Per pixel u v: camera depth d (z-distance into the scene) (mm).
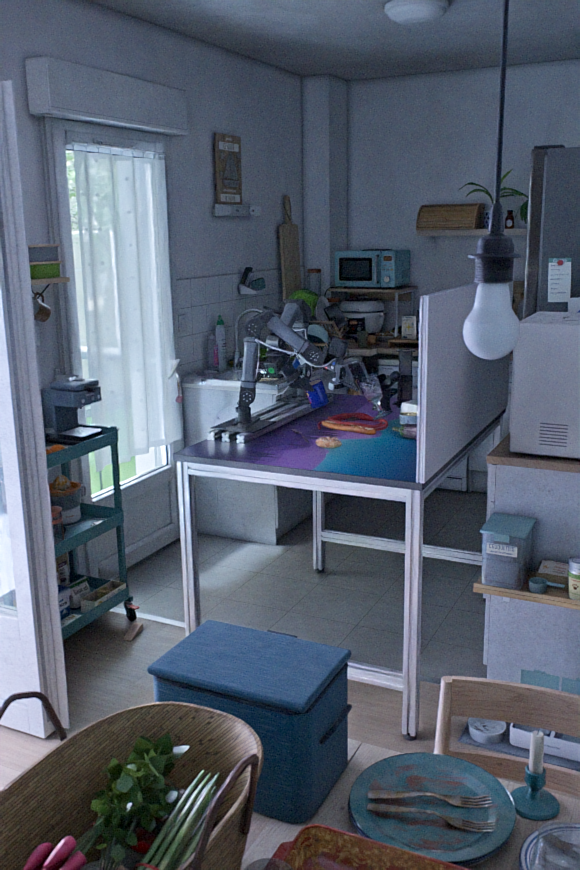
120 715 1309
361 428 3199
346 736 1479
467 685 1616
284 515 4599
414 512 2635
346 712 1398
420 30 4327
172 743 1329
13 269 2517
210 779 1306
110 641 3533
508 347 881
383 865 1235
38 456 2668
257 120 5110
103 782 1288
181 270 4520
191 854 1083
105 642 3525
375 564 4293
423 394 2515
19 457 2617
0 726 2938
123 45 3920
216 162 4691
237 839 1130
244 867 1270
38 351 3600
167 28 4195
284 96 5395
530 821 1358
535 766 1369
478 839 1283
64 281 3415
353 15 3997
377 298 5887
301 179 5724
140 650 3453
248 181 5079
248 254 5161
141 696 3112
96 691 3151
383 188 5846
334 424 3276
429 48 4769
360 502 5264
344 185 5898
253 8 3841
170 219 4355
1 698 2916
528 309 3763
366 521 4922
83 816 1257
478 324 877
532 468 2857
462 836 1294
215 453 2961
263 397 4400
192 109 4476
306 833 1271
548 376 2794
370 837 1274
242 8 3838
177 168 4401
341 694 1438
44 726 2837
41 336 3608
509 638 3031
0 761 2743
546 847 1274
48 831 1197
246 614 3760
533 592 2760
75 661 3373
